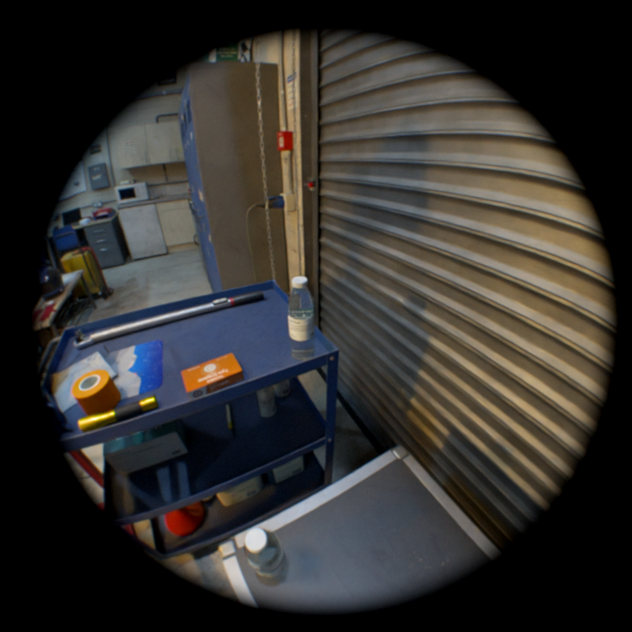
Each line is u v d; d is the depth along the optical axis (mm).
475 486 809
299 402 986
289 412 946
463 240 668
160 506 642
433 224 734
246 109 1157
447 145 622
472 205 614
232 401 985
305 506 564
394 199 848
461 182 623
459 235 674
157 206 3684
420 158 701
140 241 3782
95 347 687
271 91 1163
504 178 525
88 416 447
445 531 508
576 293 457
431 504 562
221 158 1219
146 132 3262
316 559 471
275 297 957
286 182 1386
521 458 643
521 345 588
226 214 1367
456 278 716
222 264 1488
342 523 533
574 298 460
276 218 1513
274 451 814
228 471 750
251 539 340
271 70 1108
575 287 457
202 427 880
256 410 952
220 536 836
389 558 469
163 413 480
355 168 978
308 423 907
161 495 670
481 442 768
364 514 549
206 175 1225
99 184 3437
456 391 821
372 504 568
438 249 734
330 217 1238
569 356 495
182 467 750
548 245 484
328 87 961
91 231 3281
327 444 844
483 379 709
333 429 815
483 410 738
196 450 804
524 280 545
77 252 2444
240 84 1083
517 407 624
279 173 1395
